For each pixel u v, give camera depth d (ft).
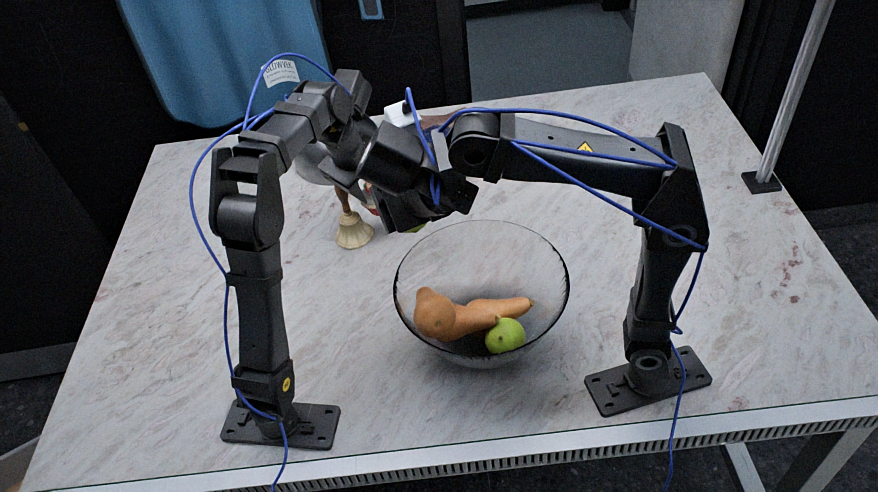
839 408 3.109
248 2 4.814
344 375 3.548
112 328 3.979
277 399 3.050
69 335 6.933
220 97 5.343
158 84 5.243
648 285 2.621
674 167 2.091
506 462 3.177
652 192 2.239
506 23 12.061
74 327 6.847
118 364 3.778
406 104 2.503
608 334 3.541
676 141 2.191
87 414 3.558
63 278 6.294
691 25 6.919
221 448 3.320
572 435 3.165
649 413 3.190
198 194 4.816
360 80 3.508
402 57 5.621
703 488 5.734
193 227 4.559
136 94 5.685
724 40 6.230
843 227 7.665
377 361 3.588
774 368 3.285
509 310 3.472
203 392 3.573
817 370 3.250
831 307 3.502
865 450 5.808
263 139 2.755
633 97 5.056
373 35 5.449
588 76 10.515
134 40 4.939
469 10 12.313
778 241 3.868
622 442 3.112
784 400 3.158
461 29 5.467
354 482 3.226
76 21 5.161
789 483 4.219
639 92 5.094
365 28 5.397
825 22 3.354
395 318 3.786
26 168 5.315
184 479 3.233
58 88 5.583
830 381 3.201
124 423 3.490
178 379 3.654
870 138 6.733
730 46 6.281
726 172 4.340
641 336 2.879
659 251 2.461
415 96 5.924
